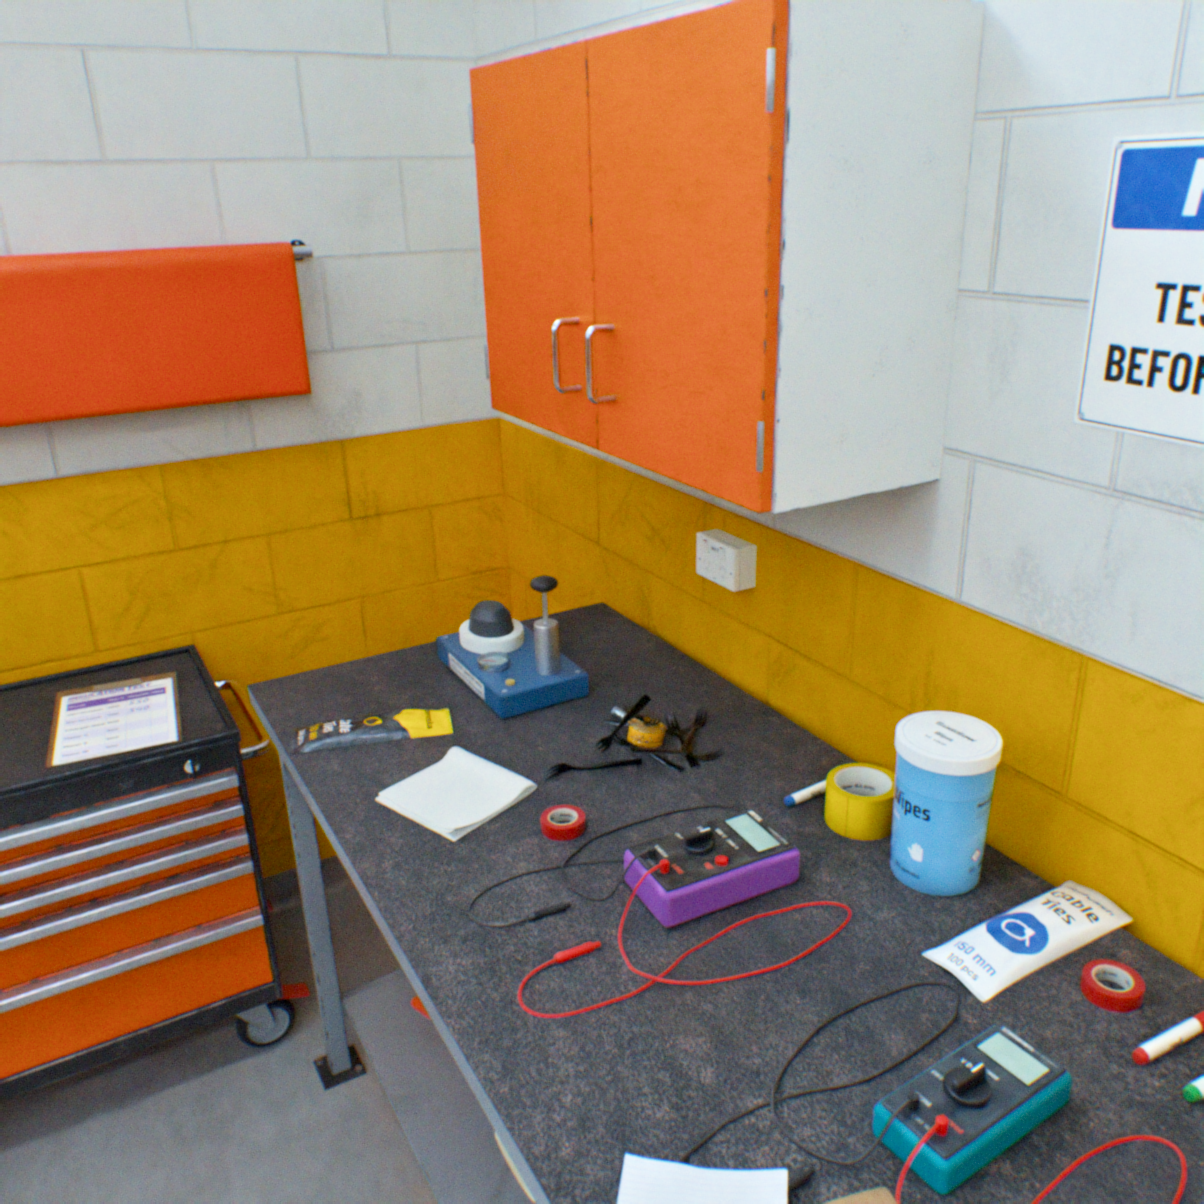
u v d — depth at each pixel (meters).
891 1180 0.949
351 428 2.468
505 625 1.940
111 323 2.062
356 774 1.632
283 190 2.237
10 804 1.831
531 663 1.887
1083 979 1.156
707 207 1.239
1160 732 1.198
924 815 1.285
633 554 2.187
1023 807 1.400
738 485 1.299
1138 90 1.070
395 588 2.650
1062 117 1.149
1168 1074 1.052
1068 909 1.259
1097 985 1.143
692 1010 1.150
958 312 1.326
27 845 1.871
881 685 1.597
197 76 2.094
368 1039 2.070
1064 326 1.199
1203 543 1.108
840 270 1.218
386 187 2.339
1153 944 1.265
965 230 1.291
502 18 2.207
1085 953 1.218
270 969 2.197
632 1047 1.103
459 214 2.438
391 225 2.370
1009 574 1.341
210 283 2.128
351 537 2.551
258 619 2.499
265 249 2.162
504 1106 1.037
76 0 1.961
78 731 2.015
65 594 2.271
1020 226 1.223
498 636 1.935
